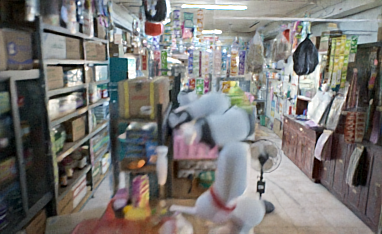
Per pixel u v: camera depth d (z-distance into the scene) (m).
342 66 3.550
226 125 0.922
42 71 2.574
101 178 4.390
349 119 3.331
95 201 3.869
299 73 3.166
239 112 0.962
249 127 0.945
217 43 9.907
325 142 4.110
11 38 2.174
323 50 4.634
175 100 2.795
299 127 5.071
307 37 3.139
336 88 3.750
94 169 4.132
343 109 3.746
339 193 3.909
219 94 1.006
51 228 2.333
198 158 1.887
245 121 0.943
